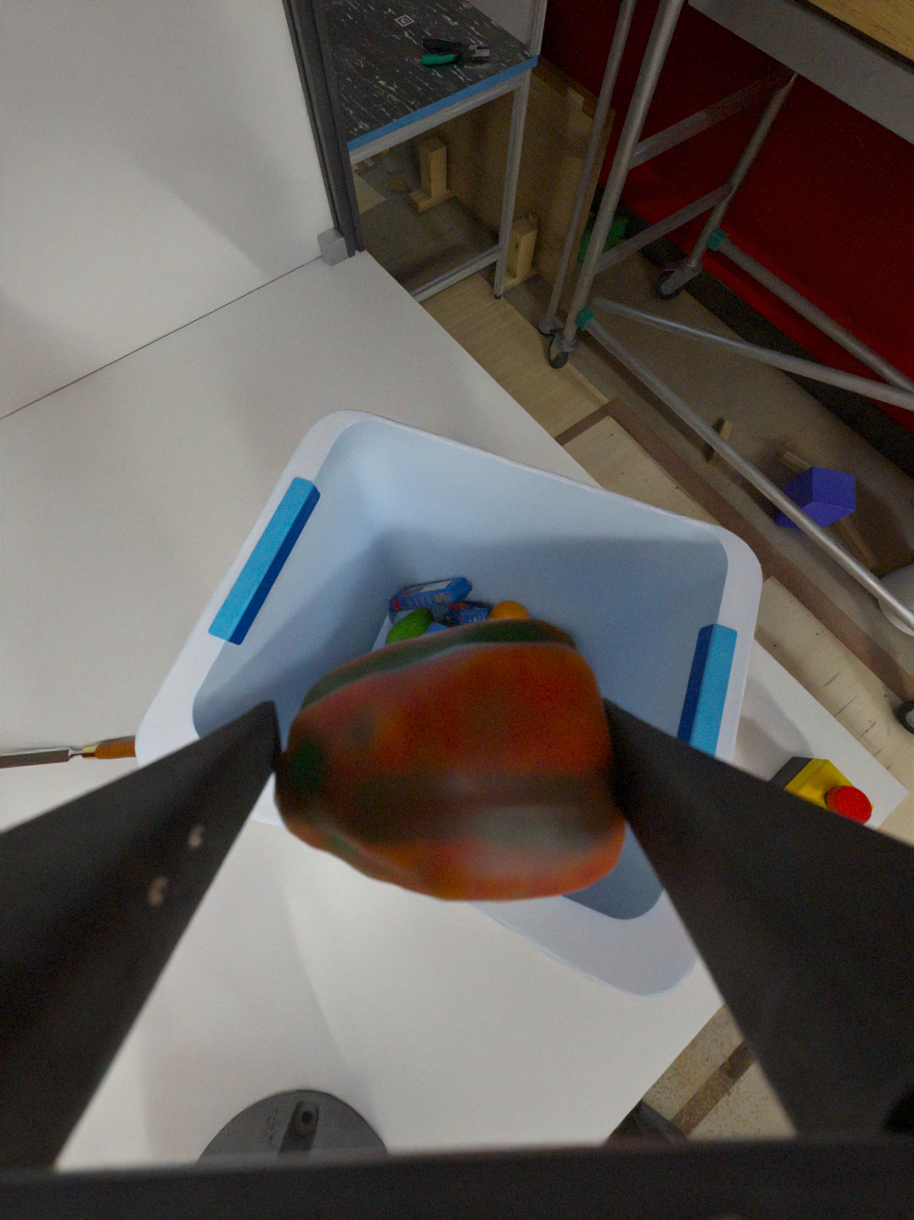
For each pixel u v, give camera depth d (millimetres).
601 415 1716
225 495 660
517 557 409
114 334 704
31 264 586
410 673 103
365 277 798
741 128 1474
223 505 655
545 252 1800
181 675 245
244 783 90
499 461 289
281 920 497
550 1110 450
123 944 56
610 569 366
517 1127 446
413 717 91
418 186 2110
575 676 96
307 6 544
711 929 63
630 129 1048
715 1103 1095
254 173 658
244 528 644
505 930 496
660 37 911
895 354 1484
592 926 211
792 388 1766
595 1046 466
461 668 97
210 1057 460
